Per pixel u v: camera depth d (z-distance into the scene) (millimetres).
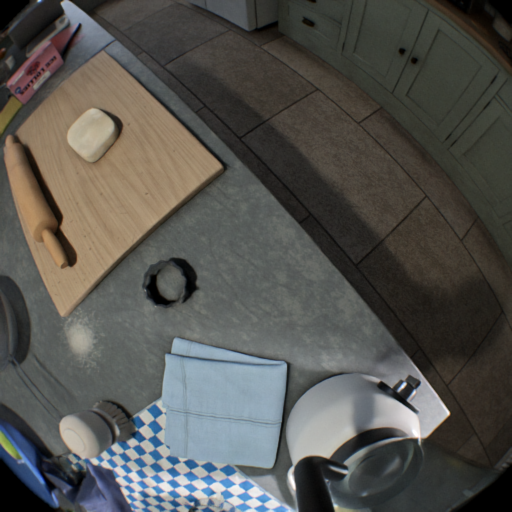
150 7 1882
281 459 366
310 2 1216
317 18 1303
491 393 1131
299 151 1466
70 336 417
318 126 1495
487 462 973
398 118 1465
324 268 425
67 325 421
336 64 1542
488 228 1324
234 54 1641
